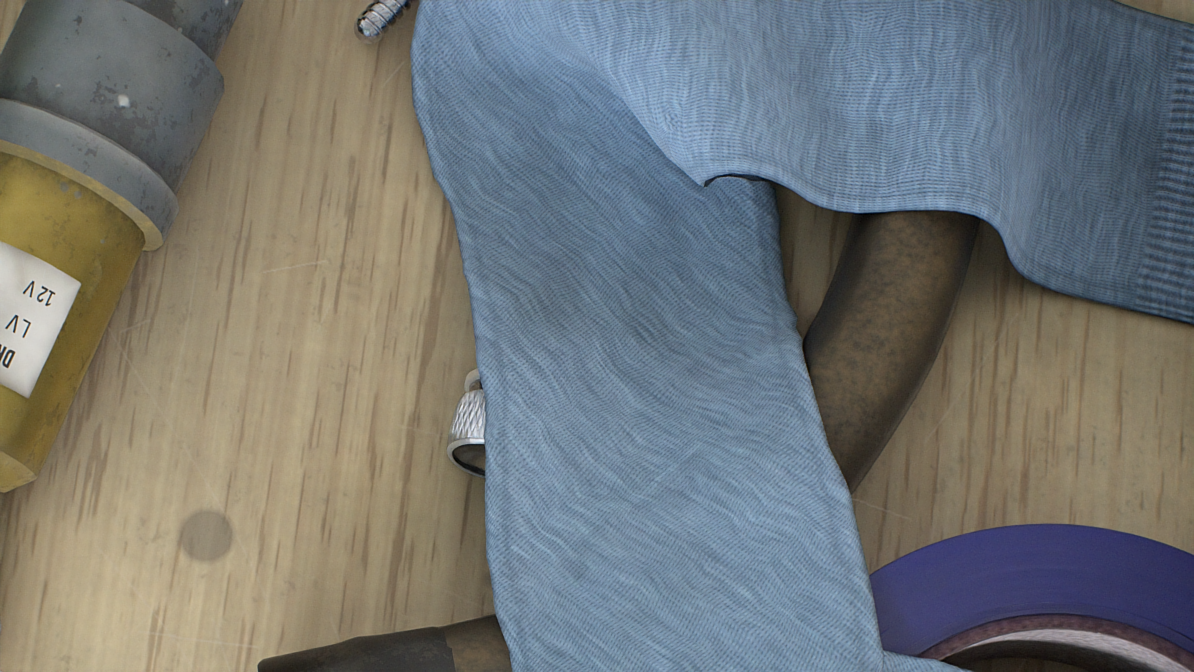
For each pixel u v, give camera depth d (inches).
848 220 14.97
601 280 14.60
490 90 15.08
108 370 14.66
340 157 15.06
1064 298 14.84
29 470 13.69
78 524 14.39
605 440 14.04
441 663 13.29
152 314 14.76
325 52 15.26
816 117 14.28
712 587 13.27
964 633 13.25
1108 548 13.38
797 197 15.01
